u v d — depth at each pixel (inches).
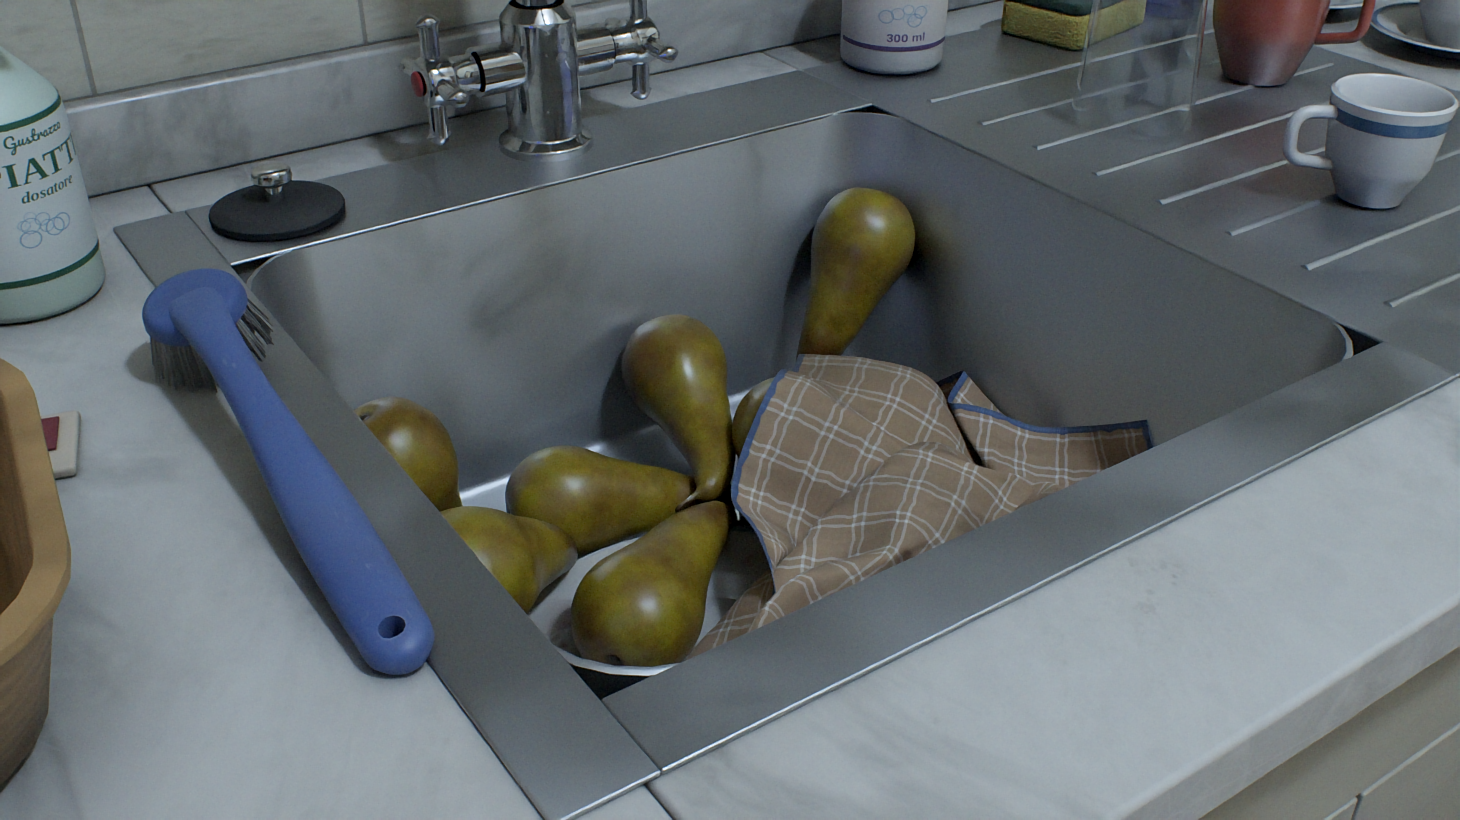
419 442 25.71
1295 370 26.22
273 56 30.79
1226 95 35.00
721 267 33.69
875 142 34.09
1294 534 19.98
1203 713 16.97
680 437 30.68
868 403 31.23
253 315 23.45
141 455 21.47
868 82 35.58
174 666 17.54
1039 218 30.73
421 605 18.43
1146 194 29.81
